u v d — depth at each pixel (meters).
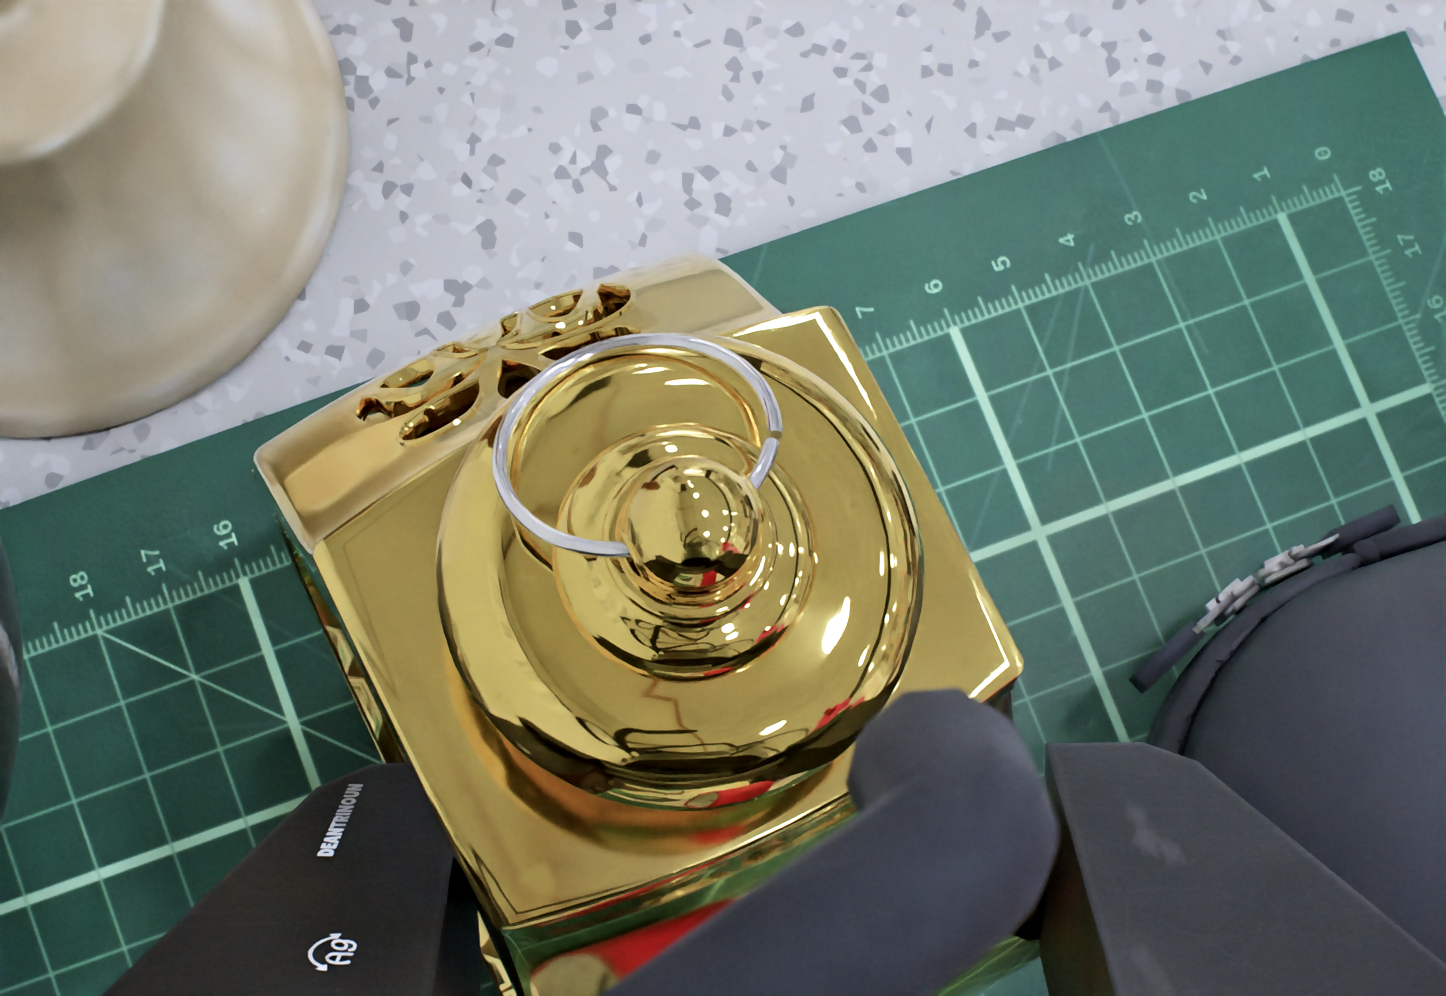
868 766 0.114
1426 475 0.368
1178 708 0.329
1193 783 0.272
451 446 0.269
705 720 0.226
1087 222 0.373
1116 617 0.360
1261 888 0.251
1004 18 0.384
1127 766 0.275
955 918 0.103
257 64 0.356
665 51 0.379
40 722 0.346
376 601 0.250
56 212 0.329
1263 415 0.368
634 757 0.226
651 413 0.232
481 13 0.378
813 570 0.229
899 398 0.365
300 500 0.276
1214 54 0.385
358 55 0.375
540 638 0.227
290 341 0.365
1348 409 0.370
